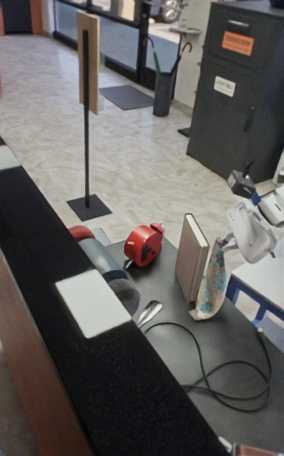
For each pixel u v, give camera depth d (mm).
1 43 7233
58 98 4855
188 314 1042
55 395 660
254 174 3212
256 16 2597
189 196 3084
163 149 3778
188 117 4530
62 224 721
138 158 3592
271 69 2613
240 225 962
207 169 3479
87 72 2249
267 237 873
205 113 3305
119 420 429
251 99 2826
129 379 470
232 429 797
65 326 530
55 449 914
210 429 426
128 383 466
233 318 1038
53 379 629
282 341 1670
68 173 3294
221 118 3152
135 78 5546
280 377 900
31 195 797
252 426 804
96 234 1885
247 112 2893
